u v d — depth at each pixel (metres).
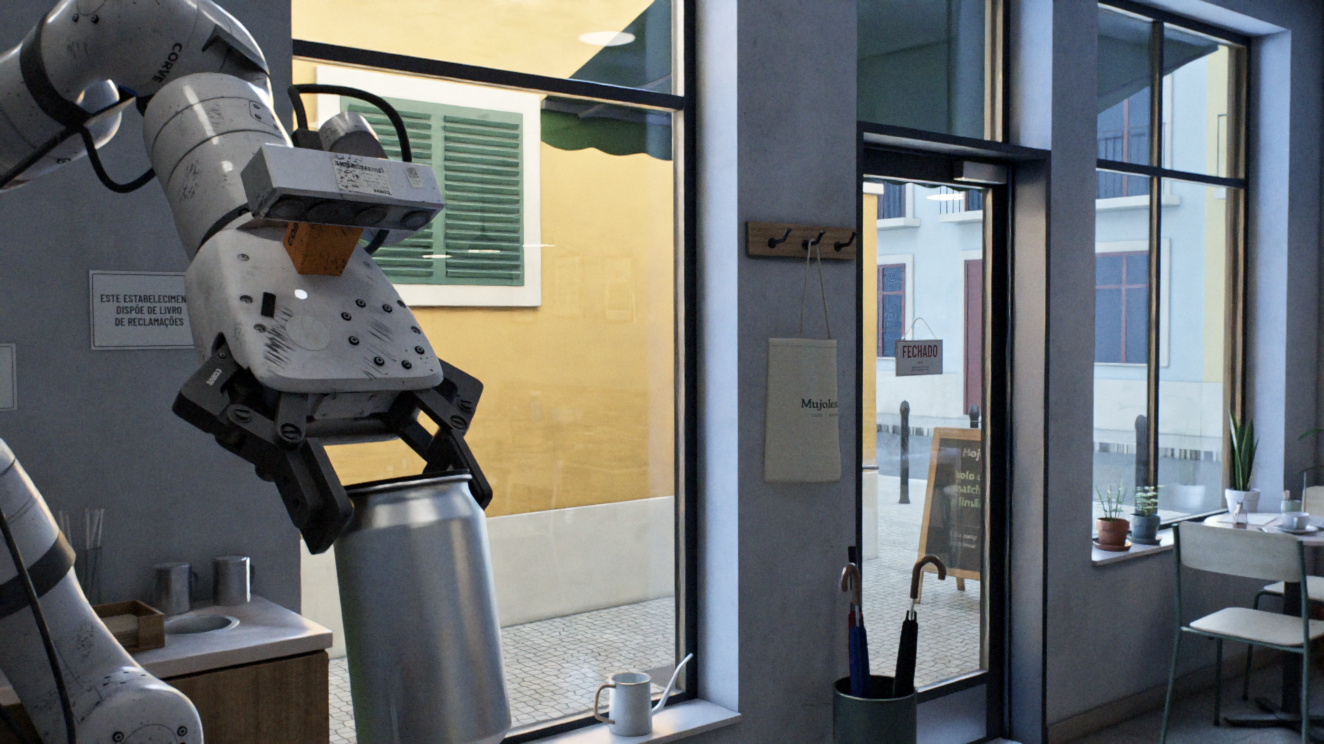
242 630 2.138
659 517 6.529
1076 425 4.280
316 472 0.507
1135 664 4.575
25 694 0.897
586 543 6.231
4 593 0.835
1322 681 4.995
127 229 2.273
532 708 4.682
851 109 3.506
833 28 3.449
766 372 3.323
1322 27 5.417
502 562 5.917
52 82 0.663
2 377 2.146
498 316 5.880
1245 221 5.370
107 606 2.103
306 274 0.573
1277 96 5.275
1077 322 4.265
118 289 2.264
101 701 0.879
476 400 0.609
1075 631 4.314
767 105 3.296
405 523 0.498
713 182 3.309
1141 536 4.677
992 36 4.254
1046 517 4.177
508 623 5.949
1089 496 4.345
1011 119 4.255
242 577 2.334
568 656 5.413
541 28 5.987
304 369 0.534
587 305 6.210
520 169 5.884
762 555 3.333
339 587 0.513
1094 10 4.275
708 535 3.368
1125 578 4.513
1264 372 5.353
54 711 0.907
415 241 5.522
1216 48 5.455
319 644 2.116
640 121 4.945
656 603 6.433
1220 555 3.996
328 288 0.575
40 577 0.850
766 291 3.314
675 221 3.371
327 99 5.268
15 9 2.144
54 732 0.898
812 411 3.316
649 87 4.584
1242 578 5.092
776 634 3.376
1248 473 5.186
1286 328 5.280
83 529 2.240
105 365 2.255
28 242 2.168
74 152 0.710
